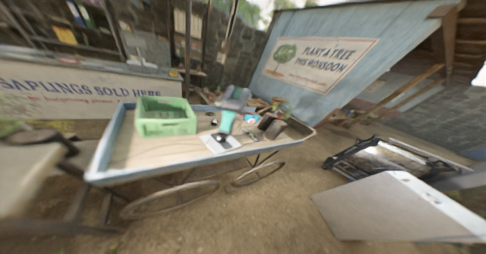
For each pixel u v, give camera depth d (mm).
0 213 258
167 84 1667
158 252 769
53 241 712
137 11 2128
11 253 647
